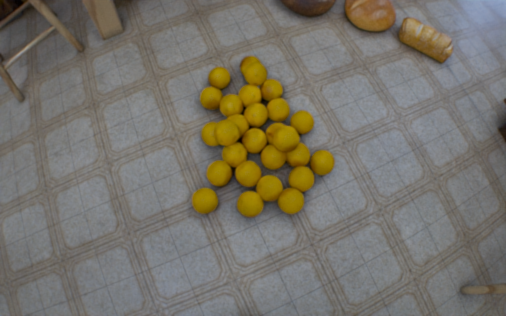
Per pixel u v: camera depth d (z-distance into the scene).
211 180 0.877
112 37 1.115
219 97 0.961
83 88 1.035
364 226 0.896
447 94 1.065
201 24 1.137
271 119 0.973
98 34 1.122
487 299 0.816
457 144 0.995
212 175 0.869
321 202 0.918
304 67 1.077
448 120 1.027
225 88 1.040
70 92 1.029
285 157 0.908
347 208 0.914
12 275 0.808
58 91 1.031
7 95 1.026
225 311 0.810
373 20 1.086
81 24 1.143
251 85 0.967
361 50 1.114
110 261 0.843
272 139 0.921
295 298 0.825
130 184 0.922
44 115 0.997
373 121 1.013
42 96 1.024
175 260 0.852
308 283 0.840
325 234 0.887
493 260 0.859
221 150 0.965
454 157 0.978
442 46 1.048
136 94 1.028
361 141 0.987
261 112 0.933
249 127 0.993
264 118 0.943
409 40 1.103
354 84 1.060
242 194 0.862
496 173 0.963
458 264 0.857
